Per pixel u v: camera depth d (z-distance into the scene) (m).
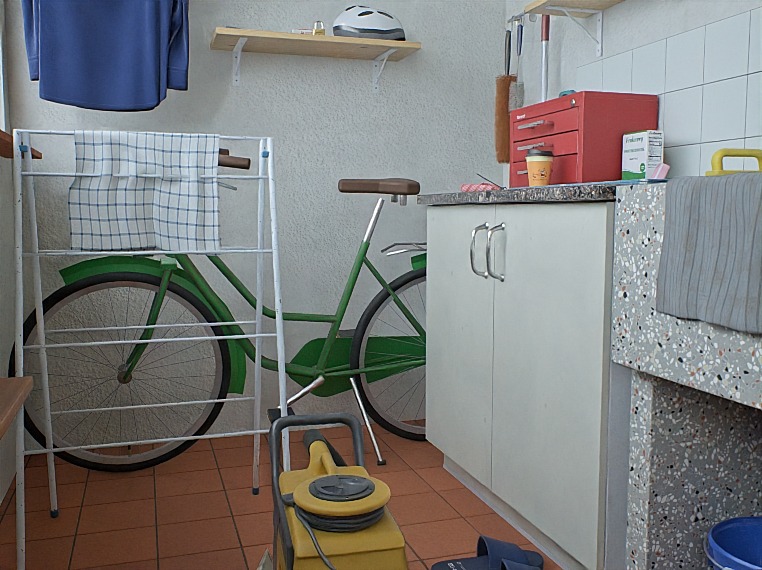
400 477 2.346
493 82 2.968
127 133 1.783
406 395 2.974
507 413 1.855
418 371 2.980
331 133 2.786
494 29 2.949
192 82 2.619
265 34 2.435
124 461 2.386
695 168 1.961
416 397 2.988
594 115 2.021
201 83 2.628
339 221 2.826
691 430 1.406
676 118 2.025
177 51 2.368
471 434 2.065
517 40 2.723
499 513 2.055
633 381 1.419
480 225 1.929
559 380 1.617
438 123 2.912
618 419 1.485
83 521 2.012
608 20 2.313
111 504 2.128
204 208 1.840
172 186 1.825
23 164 2.479
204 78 2.630
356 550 1.128
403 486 2.270
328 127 2.781
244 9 2.651
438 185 2.935
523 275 1.757
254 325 2.762
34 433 2.275
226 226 2.699
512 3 2.900
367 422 2.493
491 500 2.105
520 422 1.791
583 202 1.510
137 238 1.806
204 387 2.727
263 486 2.269
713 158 1.605
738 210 1.082
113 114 2.550
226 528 1.968
